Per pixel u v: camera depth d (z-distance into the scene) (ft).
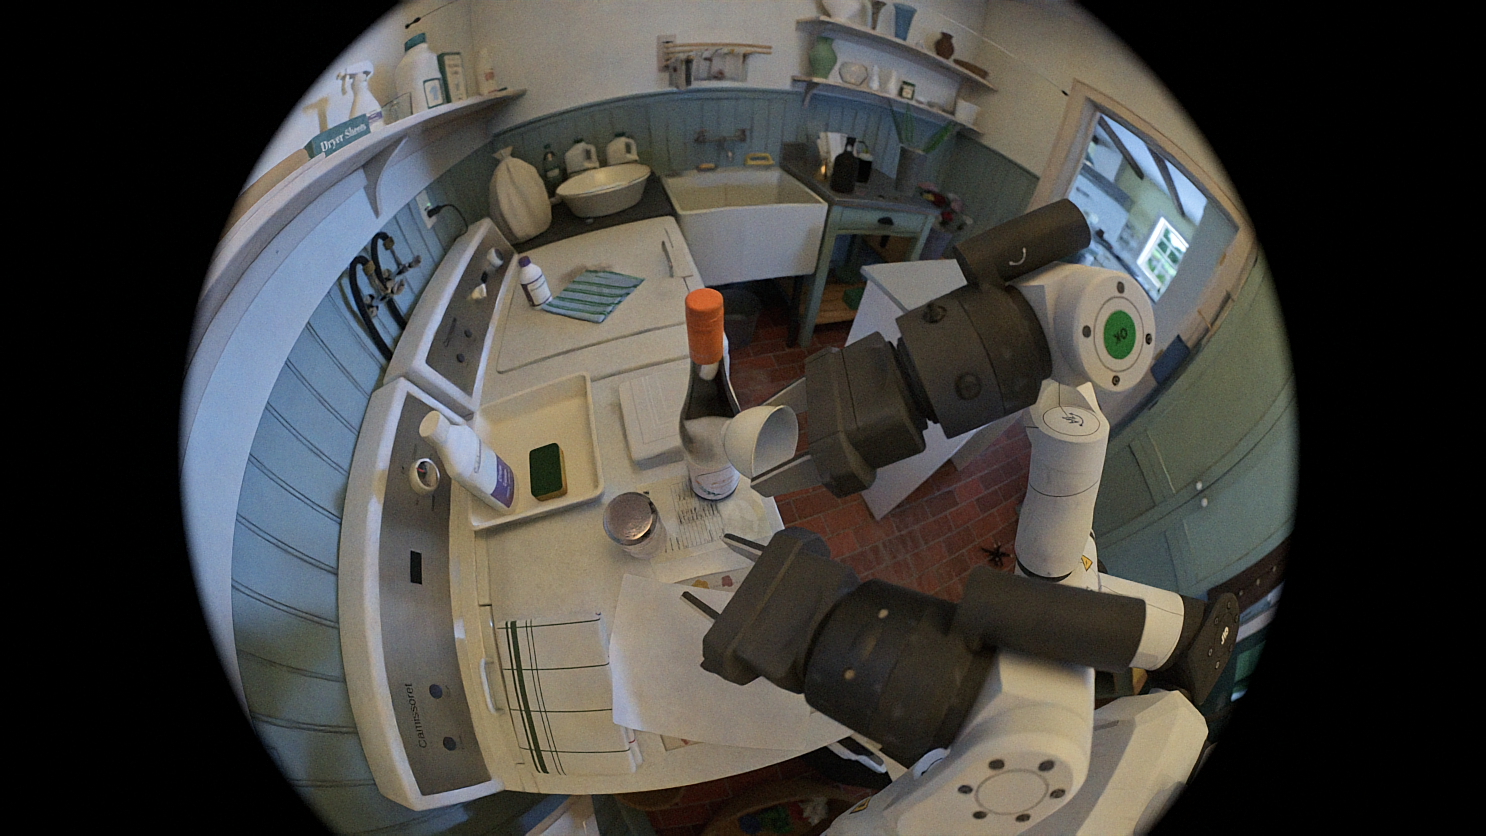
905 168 3.813
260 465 0.386
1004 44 1.560
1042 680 0.277
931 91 3.353
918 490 5.036
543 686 1.114
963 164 4.553
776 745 1.143
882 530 4.716
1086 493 0.533
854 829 0.437
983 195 4.539
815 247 4.390
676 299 2.414
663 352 2.169
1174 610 0.374
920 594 0.528
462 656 1.167
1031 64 1.492
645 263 2.671
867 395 0.674
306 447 0.728
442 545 1.364
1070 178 2.706
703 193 4.584
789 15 2.146
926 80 3.142
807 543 0.755
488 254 2.314
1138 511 2.383
